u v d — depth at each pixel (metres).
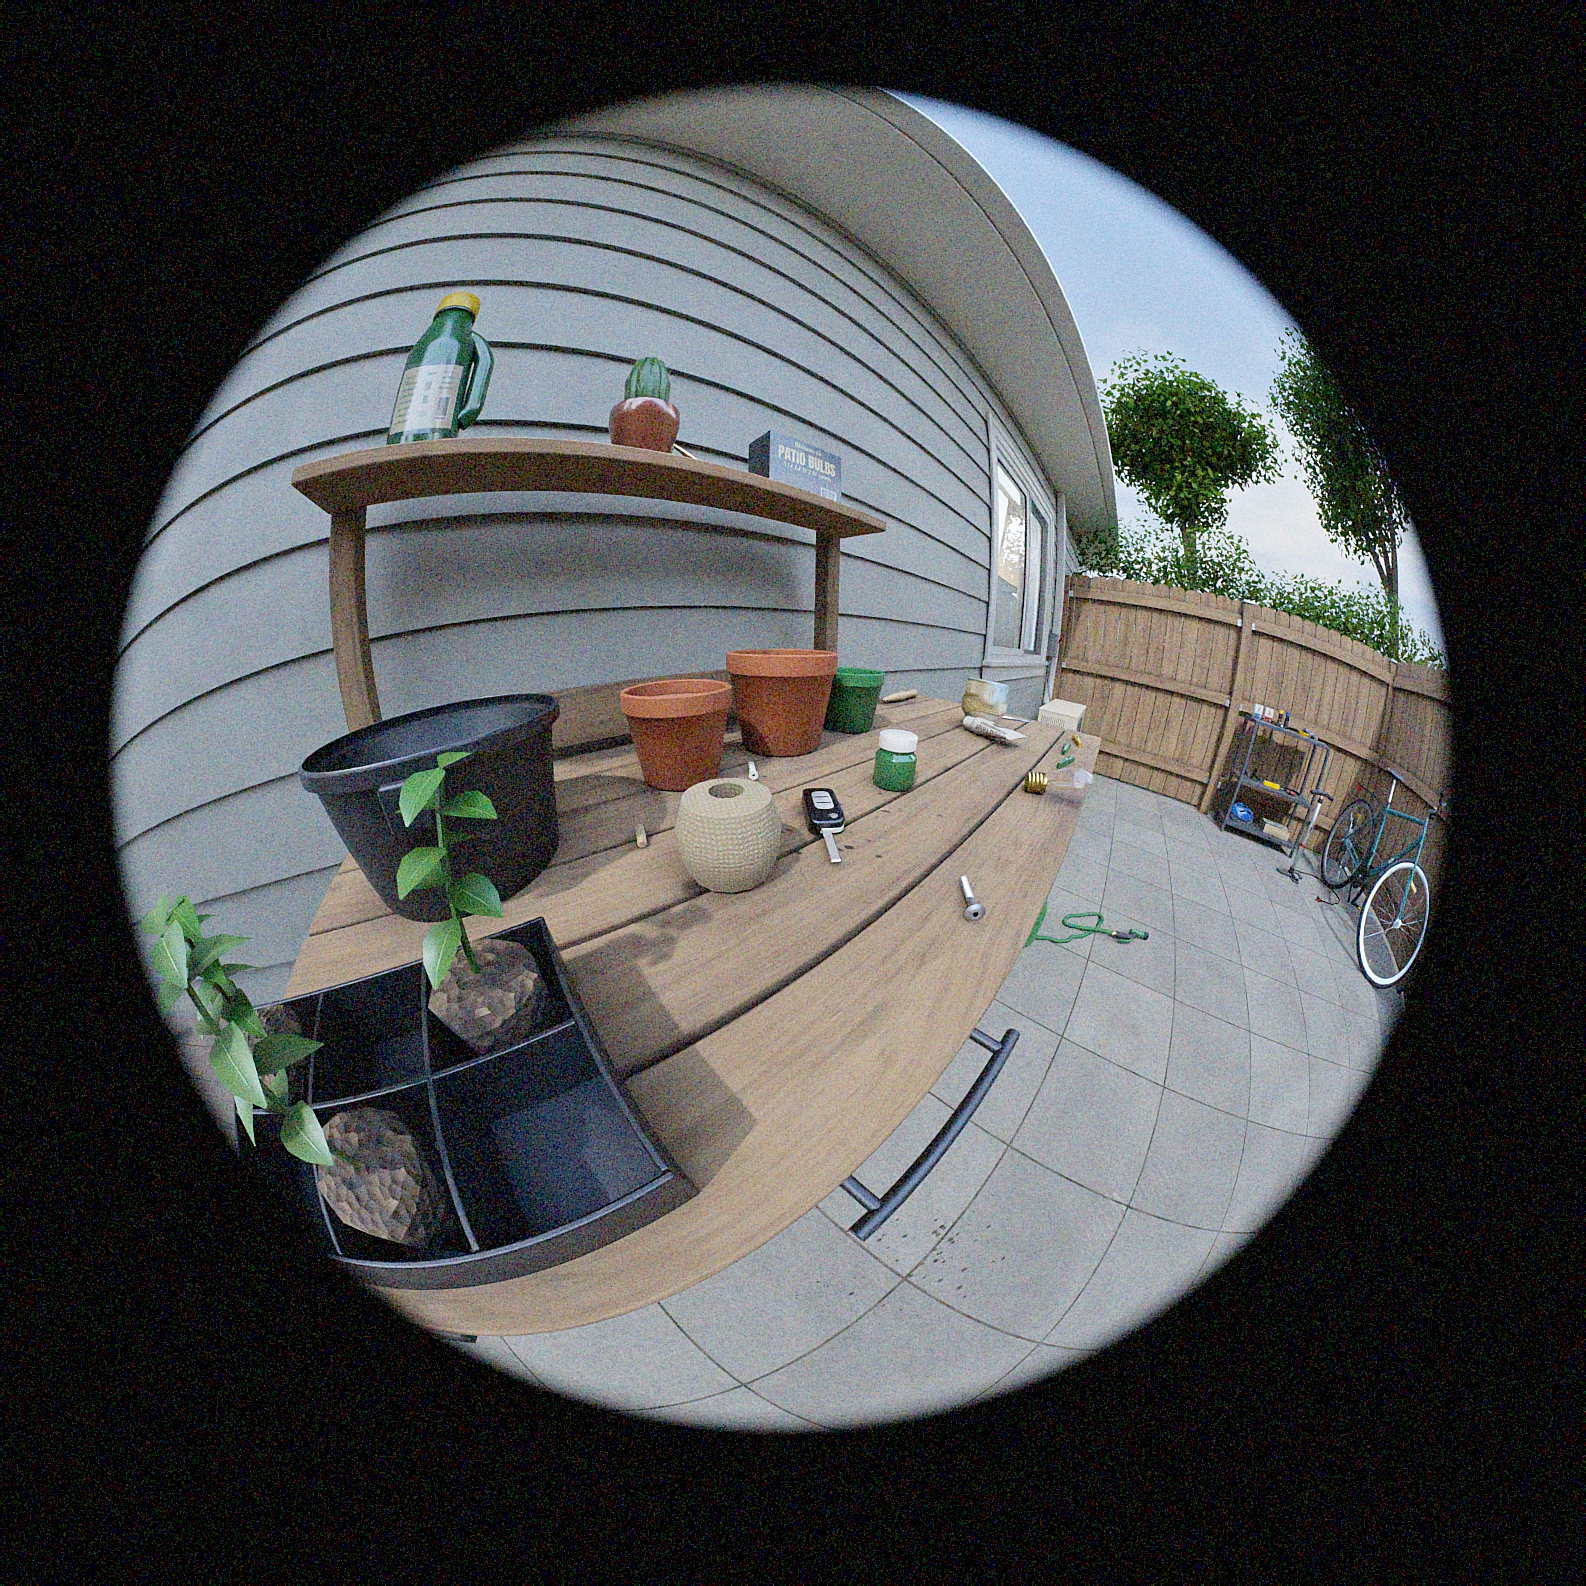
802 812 0.345
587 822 0.313
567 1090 0.098
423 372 0.128
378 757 0.207
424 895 0.156
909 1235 0.323
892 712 0.768
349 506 0.166
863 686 0.559
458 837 0.101
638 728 0.352
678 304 0.347
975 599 1.343
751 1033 0.139
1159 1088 0.430
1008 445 1.284
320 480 0.102
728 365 0.462
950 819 0.329
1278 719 1.163
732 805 0.221
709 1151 0.086
